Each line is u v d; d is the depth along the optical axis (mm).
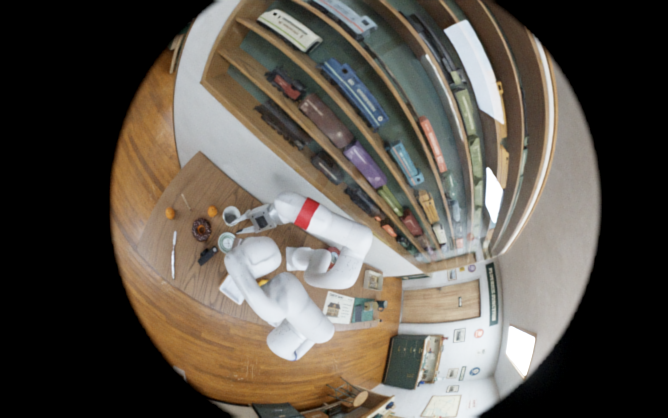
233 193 534
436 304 2515
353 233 372
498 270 1855
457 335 1600
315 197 575
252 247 212
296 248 689
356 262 401
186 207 312
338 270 374
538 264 507
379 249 920
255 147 400
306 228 340
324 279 388
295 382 587
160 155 347
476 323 1502
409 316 2719
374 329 1955
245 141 379
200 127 302
